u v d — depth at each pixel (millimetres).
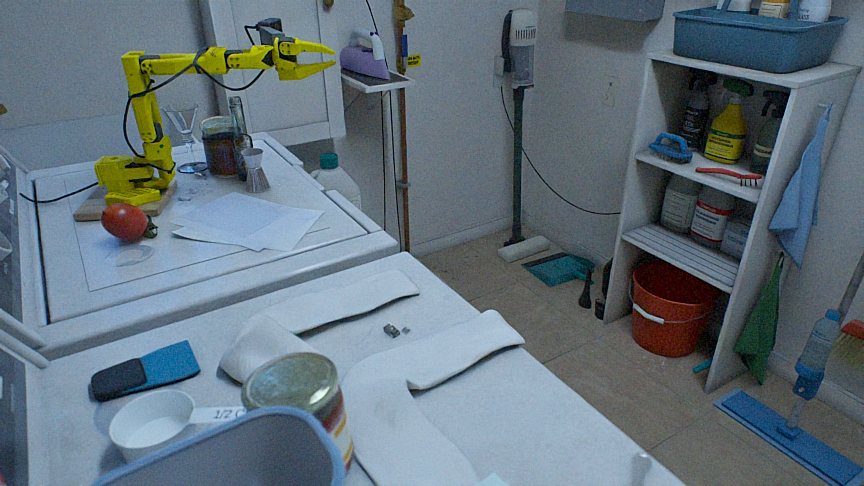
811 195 1609
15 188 1098
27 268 877
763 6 1646
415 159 2508
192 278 869
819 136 1549
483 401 650
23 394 629
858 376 1811
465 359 693
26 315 764
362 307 784
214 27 1746
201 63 972
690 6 1950
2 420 567
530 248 2727
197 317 790
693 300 2193
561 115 2586
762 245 1711
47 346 738
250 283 858
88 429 620
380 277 846
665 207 2101
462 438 605
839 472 1656
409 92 2358
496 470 570
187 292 838
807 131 1573
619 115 2314
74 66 1727
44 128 1715
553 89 2586
